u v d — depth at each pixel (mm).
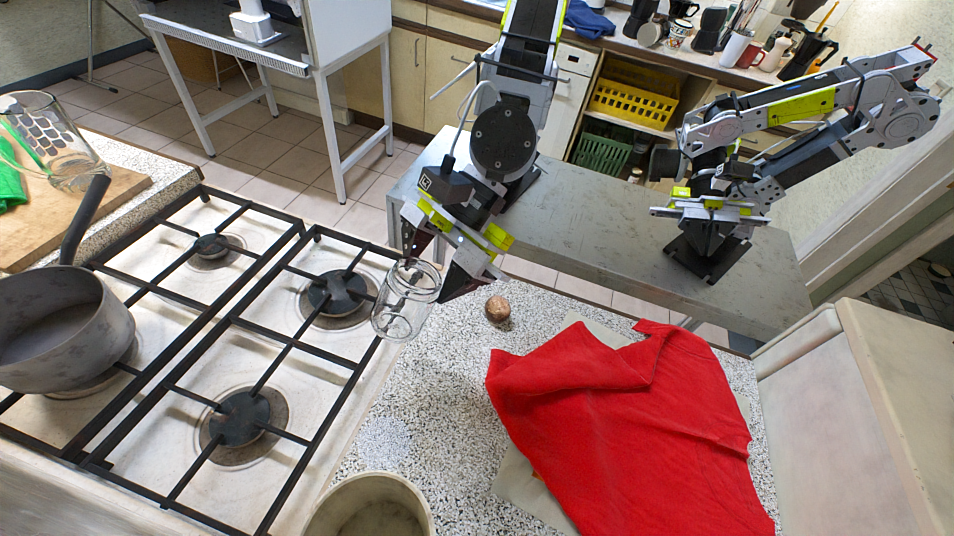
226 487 501
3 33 2180
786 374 616
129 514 386
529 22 456
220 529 439
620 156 2228
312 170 2266
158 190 764
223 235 737
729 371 678
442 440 536
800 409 566
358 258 726
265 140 2387
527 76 415
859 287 1595
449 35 1979
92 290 569
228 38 1592
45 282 540
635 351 658
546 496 507
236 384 586
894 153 1311
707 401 628
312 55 1513
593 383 595
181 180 801
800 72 1683
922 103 562
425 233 500
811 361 576
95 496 408
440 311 673
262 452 530
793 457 549
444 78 2150
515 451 539
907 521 390
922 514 380
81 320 568
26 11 2236
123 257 702
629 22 1782
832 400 520
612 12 2065
